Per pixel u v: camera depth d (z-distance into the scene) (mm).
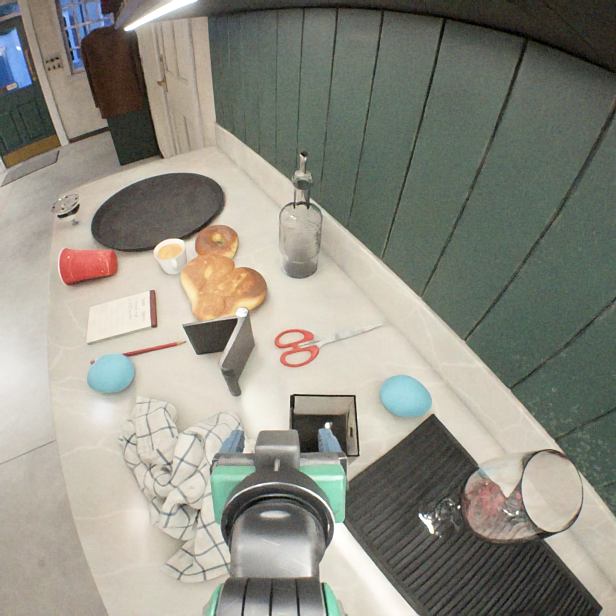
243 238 646
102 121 3537
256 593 66
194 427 312
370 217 467
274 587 70
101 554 252
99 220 663
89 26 2520
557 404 283
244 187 791
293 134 553
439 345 432
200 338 425
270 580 74
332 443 216
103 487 309
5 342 1354
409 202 383
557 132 190
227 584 69
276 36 449
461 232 331
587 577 232
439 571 267
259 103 614
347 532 309
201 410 400
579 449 264
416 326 464
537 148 213
